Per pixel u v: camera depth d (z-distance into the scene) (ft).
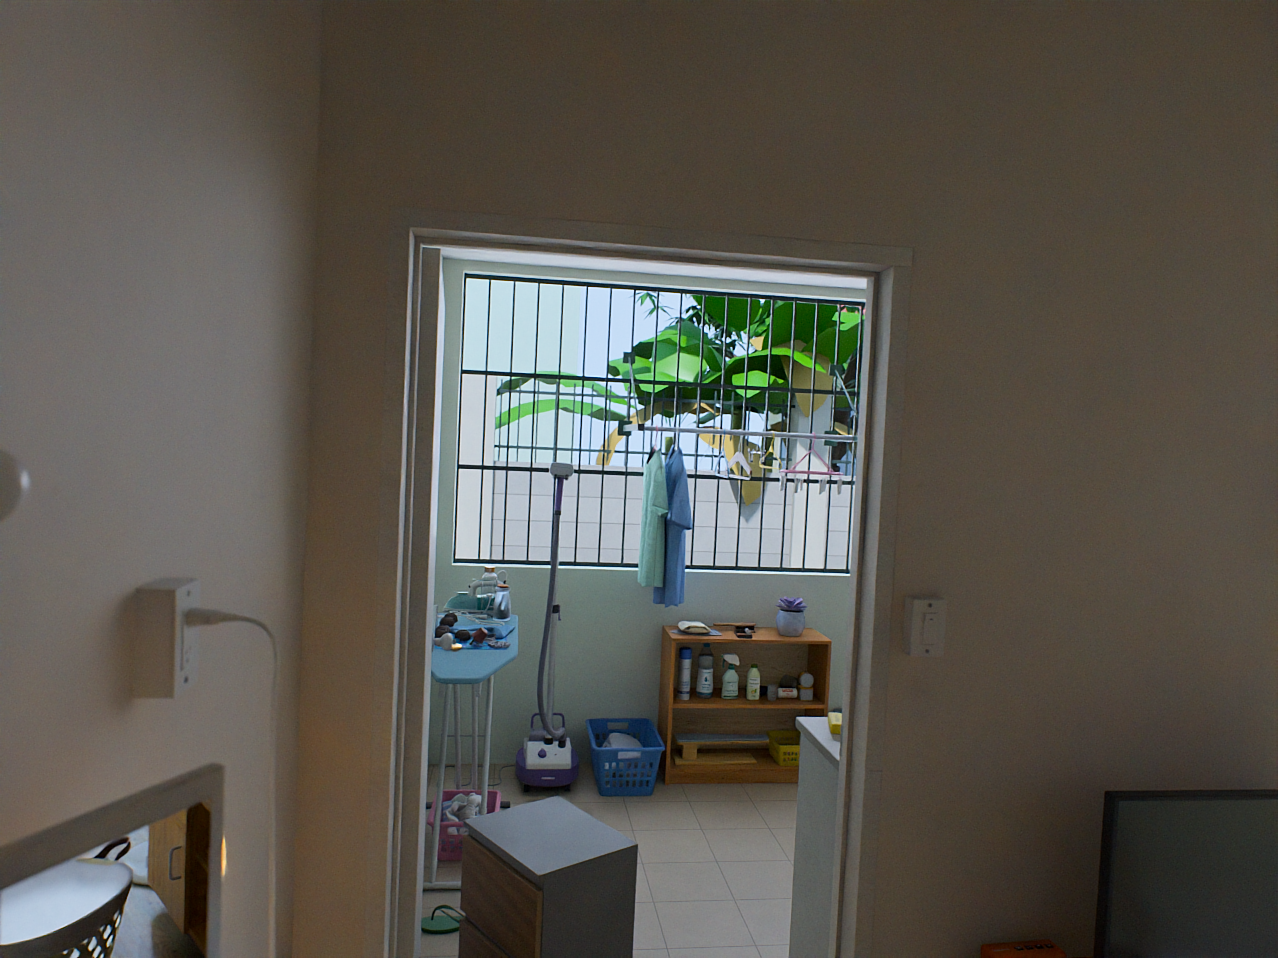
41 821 2.591
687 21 5.917
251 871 4.805
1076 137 6.336
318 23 5.508
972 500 6.354
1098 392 6.451
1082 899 6.622
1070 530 6.471
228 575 4.206
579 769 14.929
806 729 8.345
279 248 4.845
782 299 15.600
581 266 14.624
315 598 5.757
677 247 5.977
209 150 3.724
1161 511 6.565
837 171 6.106
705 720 15.451
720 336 37.980
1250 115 6.516
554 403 24.733
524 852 7.992
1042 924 6.586
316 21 5.456
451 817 11.759
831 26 6.053
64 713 2.699
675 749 15.364
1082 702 6.548
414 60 5.688
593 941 8.010
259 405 4.594
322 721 5.799
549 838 8.294
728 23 5.955
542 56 5.797
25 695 2.476
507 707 14.996
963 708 6.419
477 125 5.760
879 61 6.111
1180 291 6.504
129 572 3.116
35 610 2.510
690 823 13.020
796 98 6.043
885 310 6.305
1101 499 6.493
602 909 8.053
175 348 3.447
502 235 5.834
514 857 7.890
